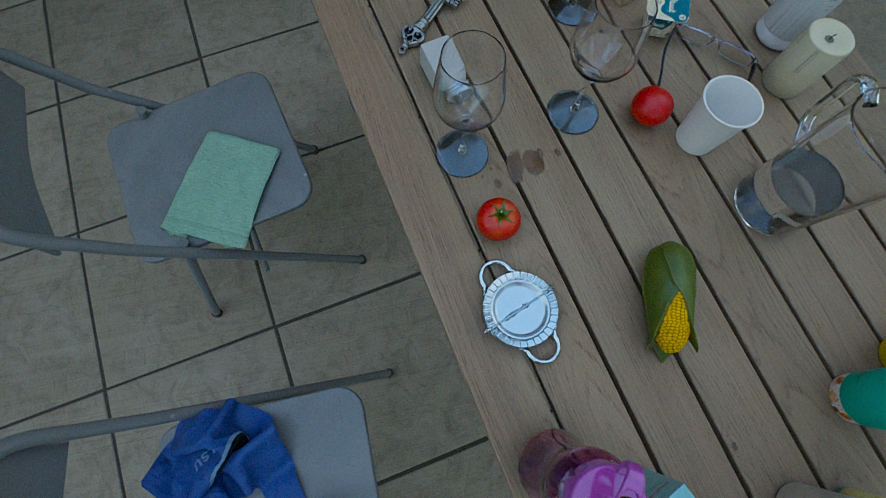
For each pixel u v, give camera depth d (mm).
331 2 733
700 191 643
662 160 656
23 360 1285
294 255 1119
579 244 619
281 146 976
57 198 1428
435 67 642
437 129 668
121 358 1289
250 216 917
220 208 924
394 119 672
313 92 1545
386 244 1392
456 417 1253
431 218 628
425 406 1261
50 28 1618
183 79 1558
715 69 702
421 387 1275
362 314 1332
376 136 664
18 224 672
